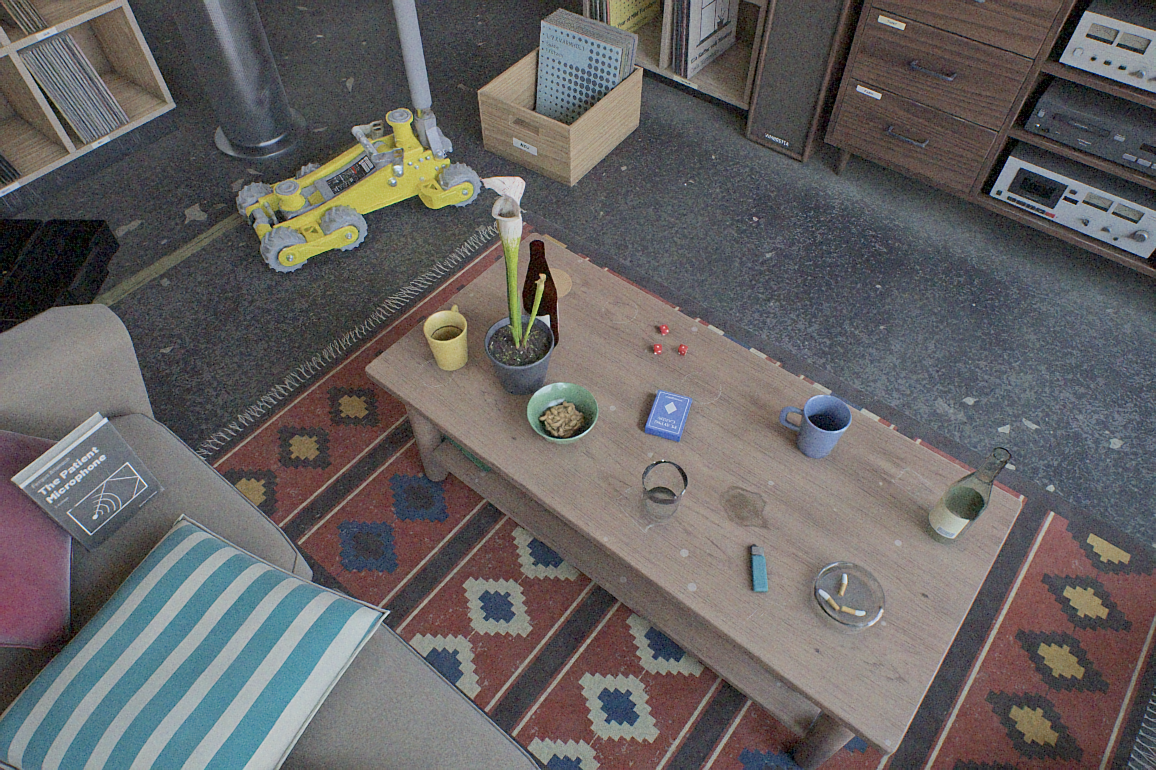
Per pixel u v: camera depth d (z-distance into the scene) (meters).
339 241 2.285
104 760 0.968
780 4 2.296
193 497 1.341
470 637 1.613
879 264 2.293
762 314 2.173
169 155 2.651
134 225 2.429
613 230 2.395
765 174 2.559
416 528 1.769
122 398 1.496
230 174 2.583
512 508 1.629
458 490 1.829
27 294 2.217
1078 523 1.762
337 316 2.183
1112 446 1.894
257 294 2.239
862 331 2.131
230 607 1.103
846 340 2.112
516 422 1.436
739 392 1.474
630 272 2.274
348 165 2.364
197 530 1.214
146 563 1.158
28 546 1.168
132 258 2.336
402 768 1.072
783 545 1.279
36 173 2.410
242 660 1.049
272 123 2.585
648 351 1.539
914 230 2.383
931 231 2.380
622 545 1.282
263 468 1.871
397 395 1.483
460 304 1.622
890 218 2.419
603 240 2.368
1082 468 1.857
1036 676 1.555
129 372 1.488
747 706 1.524
